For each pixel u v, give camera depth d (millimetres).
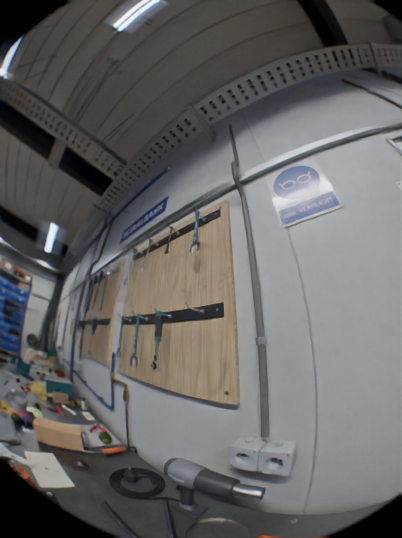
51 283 3107
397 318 227
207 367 420
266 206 556
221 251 564
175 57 948
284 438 243
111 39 534
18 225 2373
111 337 795
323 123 554
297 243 443
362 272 314
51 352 1513
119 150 1834
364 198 363
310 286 379
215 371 403
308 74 632
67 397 571
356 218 364
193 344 477
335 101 564
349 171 416
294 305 384
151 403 481
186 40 772
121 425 505
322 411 236
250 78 724
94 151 1049
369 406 181
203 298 528
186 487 149
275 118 773
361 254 329
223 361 404
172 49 845
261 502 132
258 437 272
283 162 577
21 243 2477
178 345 506
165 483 209
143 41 691
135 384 565
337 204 406
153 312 641
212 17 539
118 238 1347
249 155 739
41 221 2691
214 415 357
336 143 471
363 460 103
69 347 1366
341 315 311
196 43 818
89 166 1920
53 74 549
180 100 1395
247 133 853
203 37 768
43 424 188
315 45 686
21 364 593
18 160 1294
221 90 807
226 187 690
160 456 346
